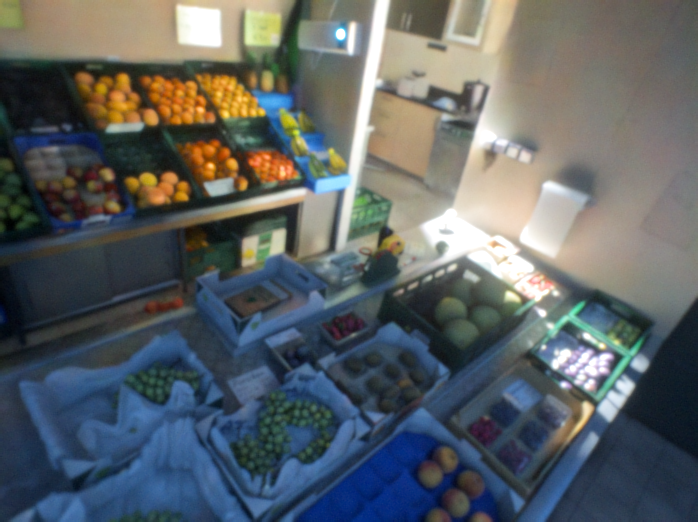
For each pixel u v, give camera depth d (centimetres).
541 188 225.9
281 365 149.3
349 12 293.7
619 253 213.9
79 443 114.2
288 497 110.6
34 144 236.6
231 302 162.4
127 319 260.9
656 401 243.5
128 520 97.8
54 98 261.4
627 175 202.3
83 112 254.8
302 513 113.9
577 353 186.6
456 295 192.6
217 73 345.9
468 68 515.6
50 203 219.8
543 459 144.7
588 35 198.1
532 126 227.3
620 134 199.8
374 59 291.6
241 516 97.4
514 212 247.7
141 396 119.6
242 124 314.6
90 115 256.0
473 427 144.2
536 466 141.9
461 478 126.8
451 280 213.6
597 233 218.7
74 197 228.3
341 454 121.3
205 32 292.6
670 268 200.1
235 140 295.3
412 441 139.5
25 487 104.6
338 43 293.3
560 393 163.6
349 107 317.9
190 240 312.8
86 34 259.6
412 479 127.4
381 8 274.5
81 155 249.2
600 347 192.3
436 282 202.4
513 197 245.7
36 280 225.2
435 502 122.9
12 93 250.5
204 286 155.0
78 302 247.0
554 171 225.5
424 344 158.4
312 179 312.7
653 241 202.0
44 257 222.3
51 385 113.3
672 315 204.8
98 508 100.9
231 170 288.1
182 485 110.2
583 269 228.6
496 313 176.7
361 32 290.1
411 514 118.4
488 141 241.9
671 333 228.8
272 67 369.9
